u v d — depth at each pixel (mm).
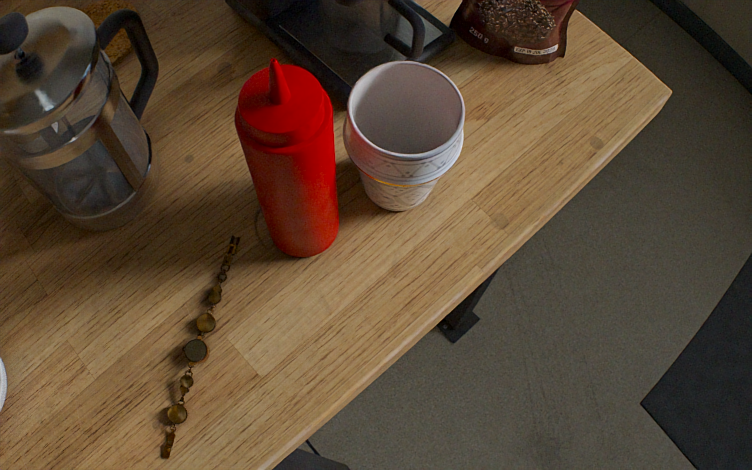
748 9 1393
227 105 542
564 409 1345
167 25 574
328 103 355
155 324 482
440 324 1398
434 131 477
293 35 539
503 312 1414
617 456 1309
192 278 493
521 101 543
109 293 489
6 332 479
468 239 502
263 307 486
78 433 454
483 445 1323
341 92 521
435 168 424
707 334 1387
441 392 1360
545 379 1366
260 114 335
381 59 530
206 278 493
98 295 489
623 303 1419
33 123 344
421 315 483
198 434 456
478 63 556
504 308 1417
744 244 1466
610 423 1333
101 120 394
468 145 529
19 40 322
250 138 348
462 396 1357
